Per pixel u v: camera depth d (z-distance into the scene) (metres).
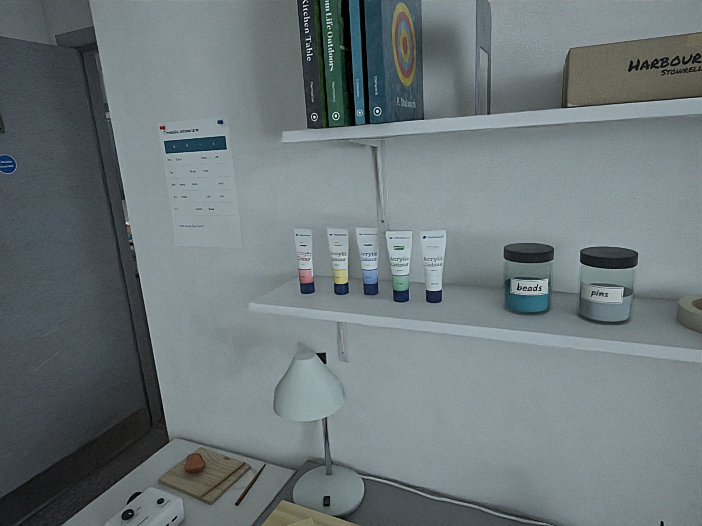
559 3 0.713
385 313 0.764
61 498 2.129
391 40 0.648
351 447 1.105
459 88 0.804
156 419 2.682
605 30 0.697
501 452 0.944
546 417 0.887
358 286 0.919
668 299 0.752
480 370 0.919
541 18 0.728
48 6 2.122
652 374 0.790
